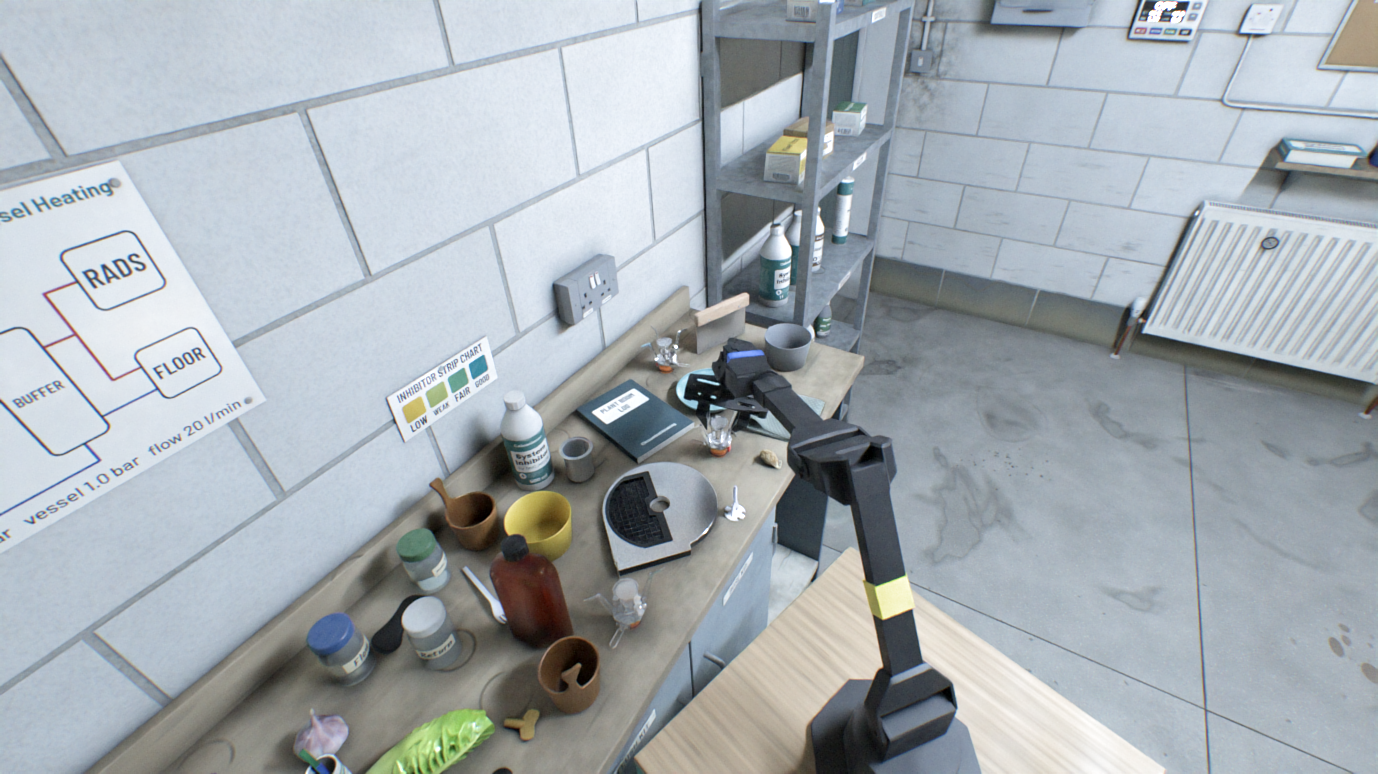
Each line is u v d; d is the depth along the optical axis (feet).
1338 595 6.159
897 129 9.605
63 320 1.895
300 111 2.314
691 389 3.454
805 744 2.602
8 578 1.968
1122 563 6.539
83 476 2.052
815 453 2.321
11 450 1.879
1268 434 8.033
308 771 2.313
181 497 2.338
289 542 2.782
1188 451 7.834
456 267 3.143
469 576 3.194
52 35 1.711
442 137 2.855
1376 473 7.435
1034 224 9.312
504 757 2.512
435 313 3.113
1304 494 7.210
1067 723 2.636
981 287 10.249
